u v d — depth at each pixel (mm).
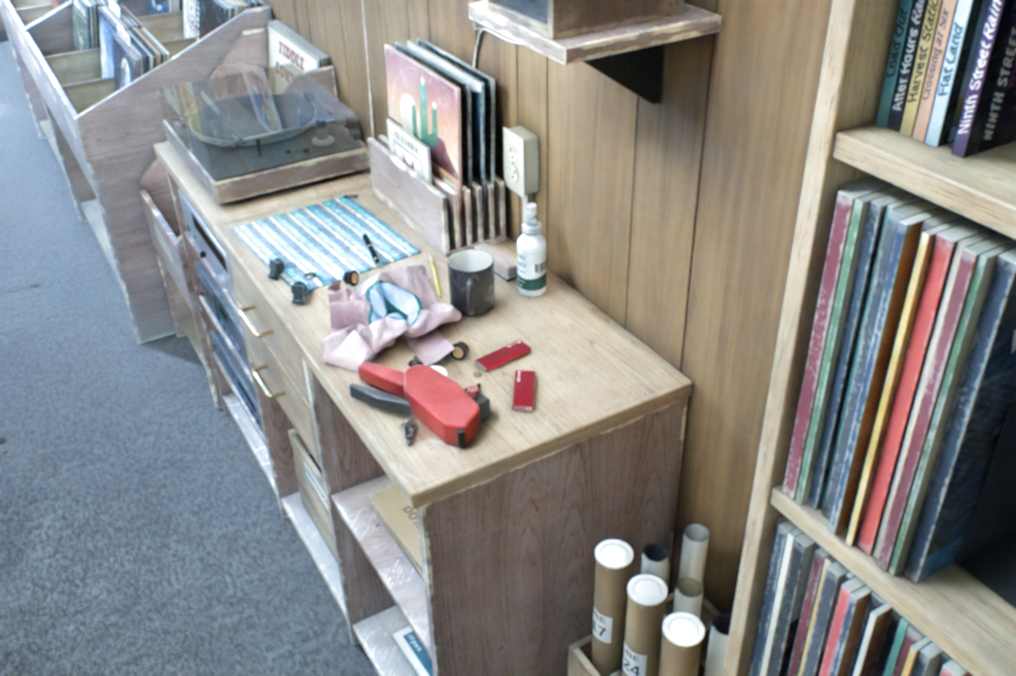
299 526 2385
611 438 1510
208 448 2746
